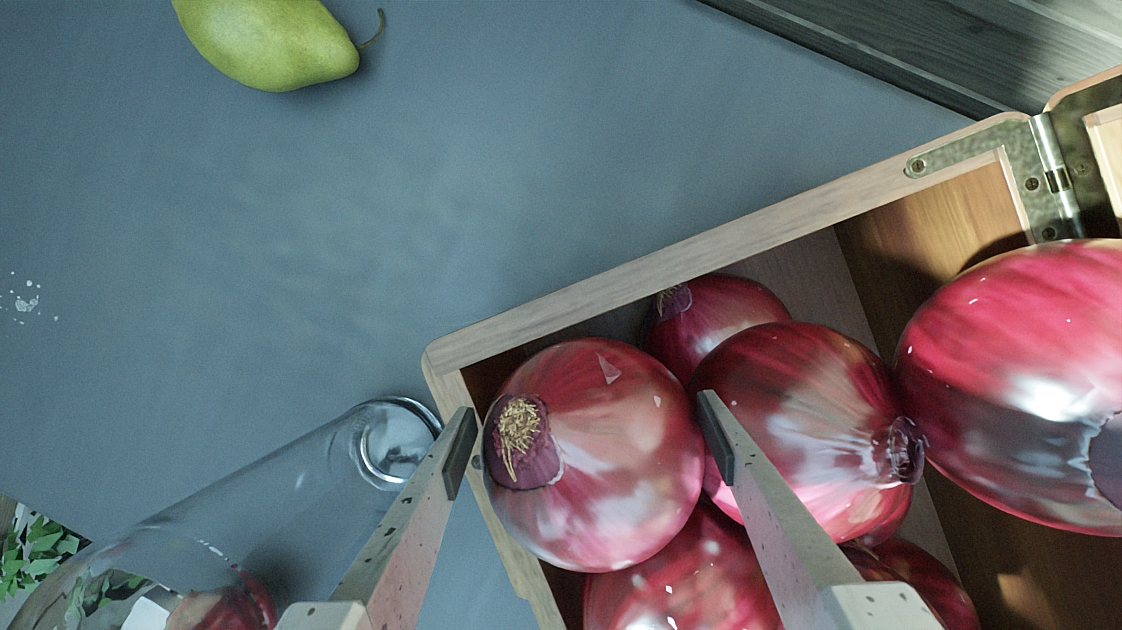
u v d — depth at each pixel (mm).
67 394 330
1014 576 221
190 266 311
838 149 262
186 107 300
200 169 303
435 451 128
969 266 176
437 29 279
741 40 262
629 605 150
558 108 276
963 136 147
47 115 311
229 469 323
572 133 277
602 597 159
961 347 117
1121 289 100
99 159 310
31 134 313
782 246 265
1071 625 196
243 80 253
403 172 290
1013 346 108
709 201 272
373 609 83
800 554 82
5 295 328
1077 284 105
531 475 129
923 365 126
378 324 301
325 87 289
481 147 283
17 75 310
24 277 325
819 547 83
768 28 445
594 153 276
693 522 164
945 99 423
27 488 342
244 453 320
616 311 278
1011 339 108
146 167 307
